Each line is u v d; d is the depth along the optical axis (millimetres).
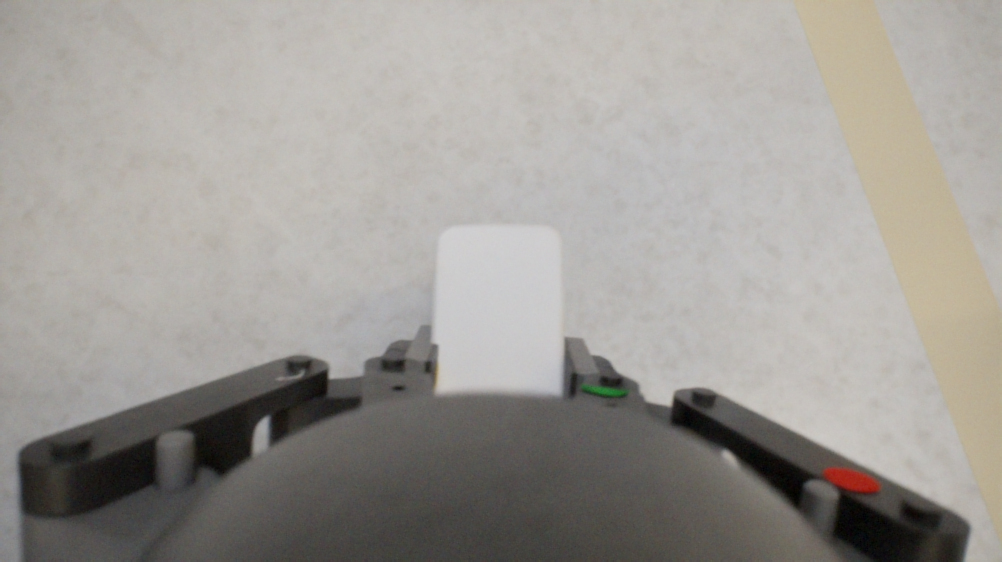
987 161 239
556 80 252
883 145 242
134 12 264
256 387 124
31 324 238
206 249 242
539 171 244
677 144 245
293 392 129
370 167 247
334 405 136
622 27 256
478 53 255
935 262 232
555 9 259
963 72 247
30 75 260
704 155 243
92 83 258
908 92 246
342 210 243
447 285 170
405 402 55
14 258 244
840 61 249
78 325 237
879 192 238
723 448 126
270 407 123
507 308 168
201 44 260
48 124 255
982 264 231
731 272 233
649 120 247
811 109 246
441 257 172
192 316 237
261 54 258
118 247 243
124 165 250
